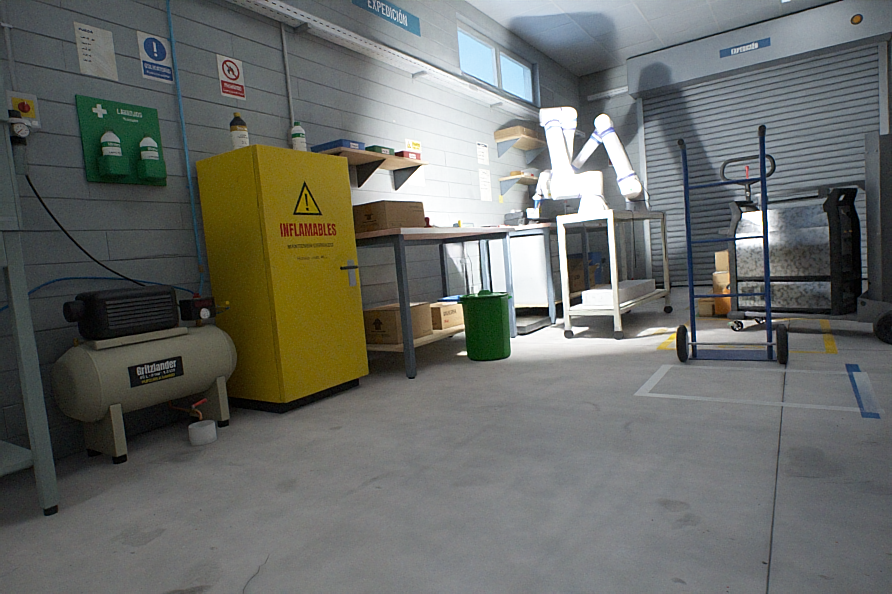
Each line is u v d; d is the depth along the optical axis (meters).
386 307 3.313
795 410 1.939
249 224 2.438
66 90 2.180
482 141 5.066
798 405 1.985
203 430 2.136
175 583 1.183
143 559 1.298
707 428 1.837
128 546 1.368
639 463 1.600
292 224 2.507
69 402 1.936
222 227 2.553
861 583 0.987
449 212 4.557
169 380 2.153
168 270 2.511
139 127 2.404
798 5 5.635
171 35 2.526
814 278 3.151
